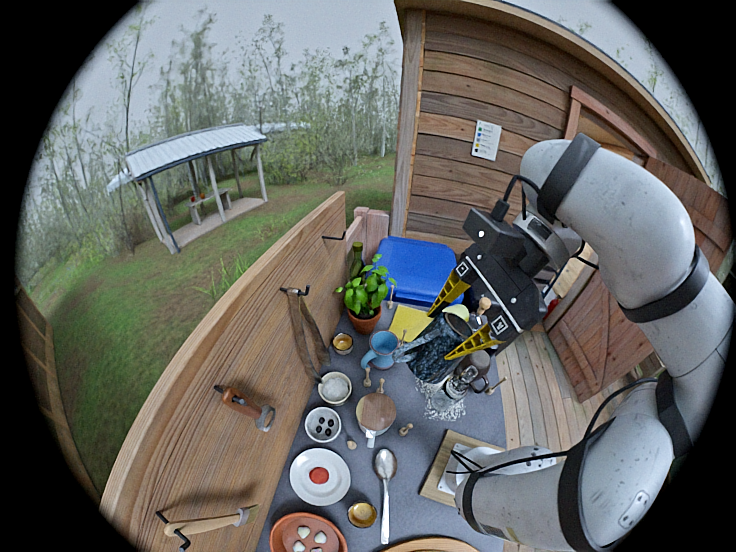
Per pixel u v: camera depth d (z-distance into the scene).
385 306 0.770
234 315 0.205
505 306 0.184
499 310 0.854
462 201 1.131
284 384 0.341
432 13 0.454
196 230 4.223
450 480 0.285
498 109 0.738
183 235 4.024
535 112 0.670
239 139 3.946
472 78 0.668
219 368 0.178
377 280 0.564
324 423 0.426
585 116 0.585
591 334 1.080
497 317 0.190
